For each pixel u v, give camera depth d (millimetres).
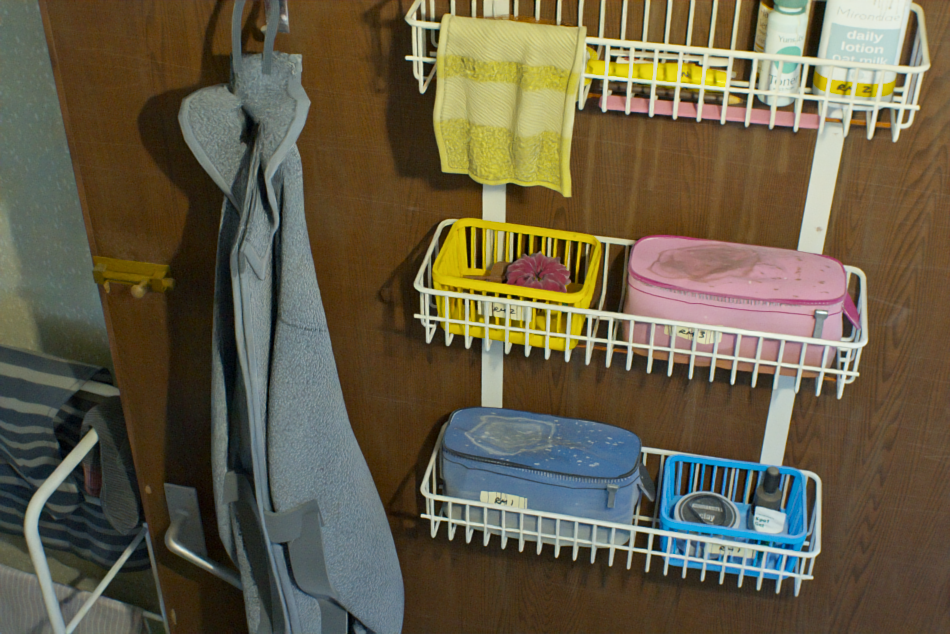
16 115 1673
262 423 1322
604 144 1231
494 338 1253
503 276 1277
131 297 1474
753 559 1383
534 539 1395
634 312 1211
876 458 1379
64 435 1906
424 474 1537
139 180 1374
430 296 1295
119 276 1441
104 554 2022
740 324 1189
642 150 1226
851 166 1190
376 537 1491
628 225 1277
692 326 1174
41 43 1590
